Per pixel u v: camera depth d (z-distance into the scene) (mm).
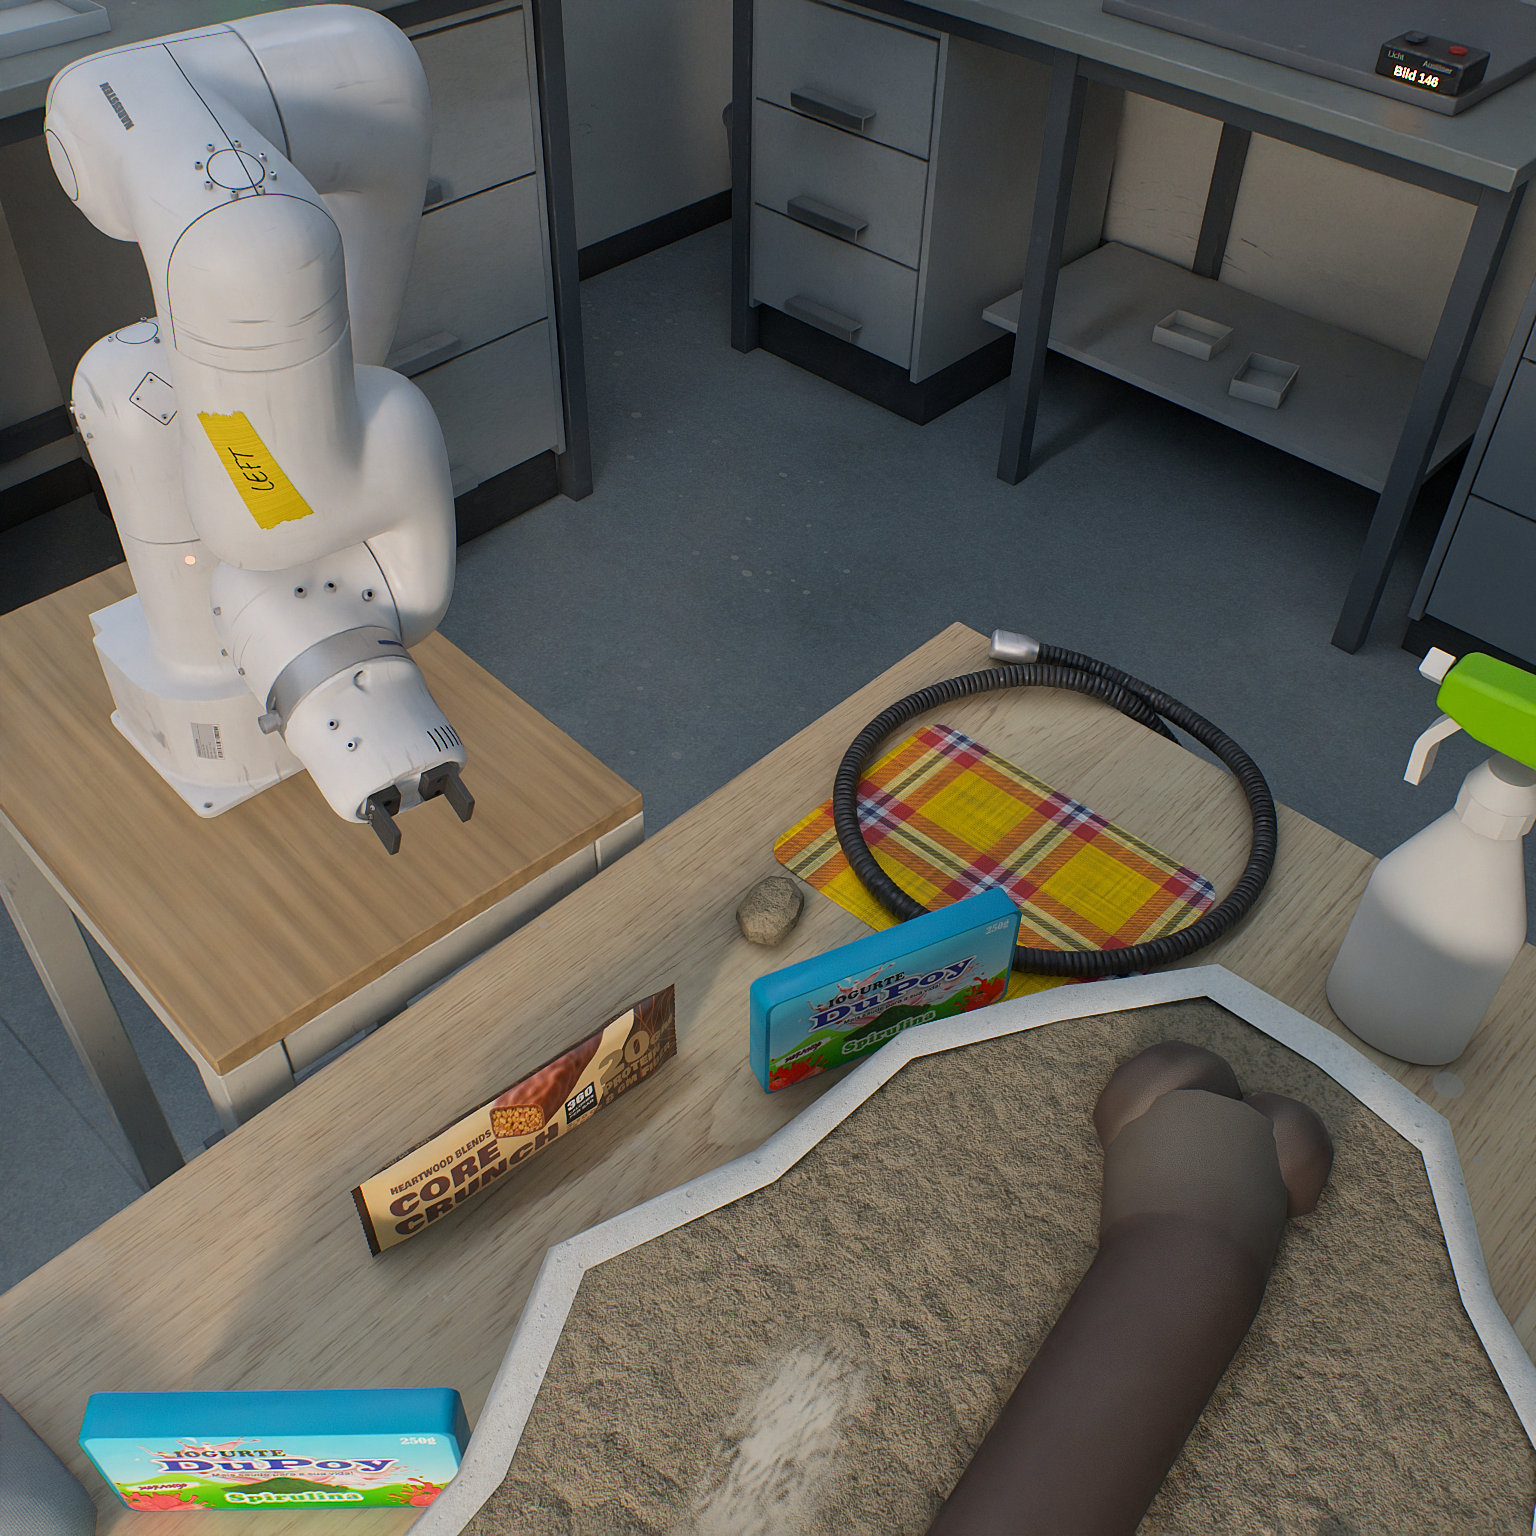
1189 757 1006
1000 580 2479
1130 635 2383
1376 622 2422
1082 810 966
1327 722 2244
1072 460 2746
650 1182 769
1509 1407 561
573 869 958
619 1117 797
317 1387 688
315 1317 713
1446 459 2419
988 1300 590
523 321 2331
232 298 602
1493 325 2568
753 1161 628
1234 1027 688
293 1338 705
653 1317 582
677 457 2725
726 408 2850
